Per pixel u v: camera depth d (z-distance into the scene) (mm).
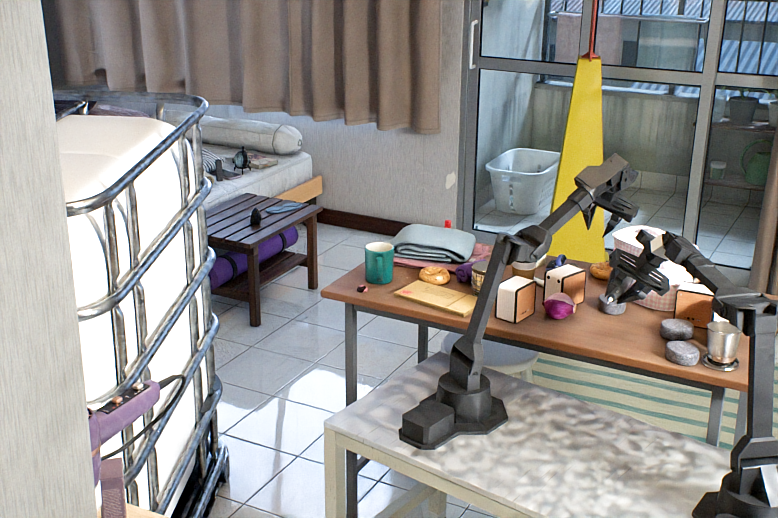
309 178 5399
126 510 1705
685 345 2398
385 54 4865
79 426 1205
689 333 2488
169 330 2526
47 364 1142
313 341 4190
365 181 5358
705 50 4432
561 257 2878
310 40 5034
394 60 4890
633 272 2354
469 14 4813
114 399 1497
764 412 2020
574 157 4377
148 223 2449
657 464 2292
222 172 4987
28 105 1057
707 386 2378
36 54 1056
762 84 4402
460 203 5137
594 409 2515
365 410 2504
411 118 5024
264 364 3999
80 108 2957
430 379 2654
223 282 4306
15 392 1109
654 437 2397
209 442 3230
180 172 2692
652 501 2162
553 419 2469
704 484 2223
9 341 1089
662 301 2649
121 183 2138
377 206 5370
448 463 2287
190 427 2900
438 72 4825
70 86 6138
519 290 2548
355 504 3015
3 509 1125
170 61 5582
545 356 4060
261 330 4288
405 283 2824
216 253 5129
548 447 2352
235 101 5474
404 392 2589
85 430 1216
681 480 2236
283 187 5191
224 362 4016
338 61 5121
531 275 2731
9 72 1030
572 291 2663
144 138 2652
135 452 2418
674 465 2290
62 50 5854
